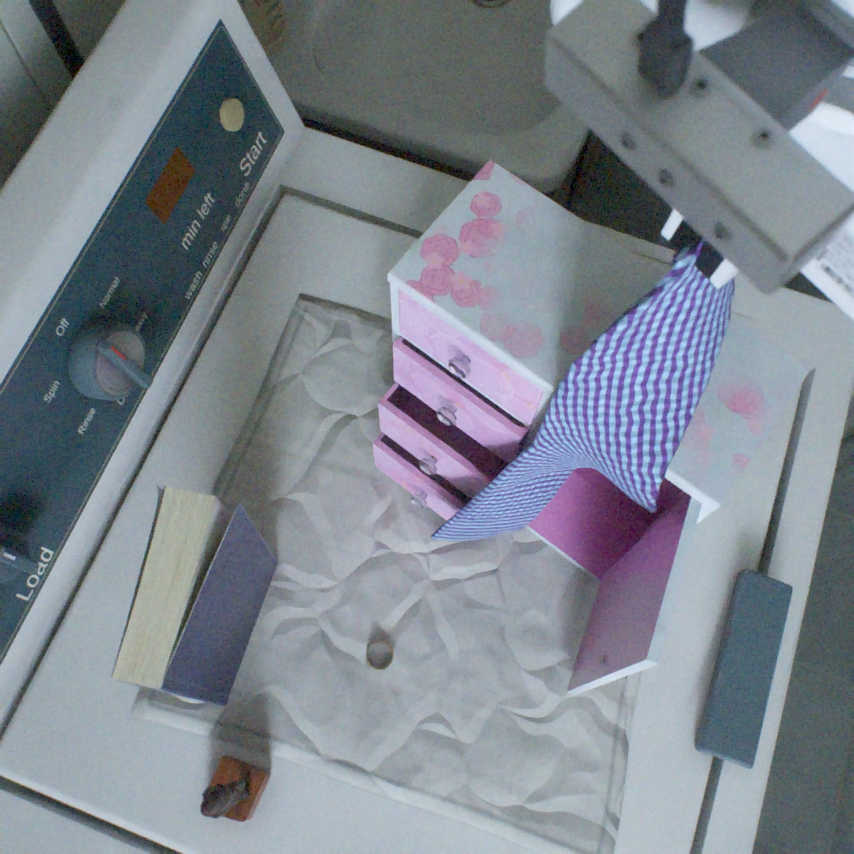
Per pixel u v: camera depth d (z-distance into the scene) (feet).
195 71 2.243
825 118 0.857
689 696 2.145
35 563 1.980
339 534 2.258
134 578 2.204
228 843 2.000
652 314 1.288
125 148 2.089
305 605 2.192
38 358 1.985
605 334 1.327
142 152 2.138
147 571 1.627
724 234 0.741
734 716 2.082
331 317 2.474
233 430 2.350
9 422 1.950
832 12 0.893
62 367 2.054
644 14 0.751
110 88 2.111
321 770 2.058
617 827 2.035
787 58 0.772
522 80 3.712
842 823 4.865
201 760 2.060
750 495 2.331
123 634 1.590
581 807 2.047
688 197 0.755
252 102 2.471
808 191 0.703
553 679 2.147
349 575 2.222
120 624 2.163
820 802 4.900
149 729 2.081
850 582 5.343
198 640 1.705
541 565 2.246
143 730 2.079
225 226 2.478
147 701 2.100
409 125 3.063
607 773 2.075
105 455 2.241
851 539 5.438
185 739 2.075
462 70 3.726
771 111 0.735
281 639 2.161
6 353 1.907
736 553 2.274
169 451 2.324
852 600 5.305
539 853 2.013
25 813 2.027
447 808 2.038
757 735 2.068
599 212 6.221
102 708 2.094
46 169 2.025
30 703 2.093
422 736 2.091
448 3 3.856
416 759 2.073
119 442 2.277
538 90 3.684
